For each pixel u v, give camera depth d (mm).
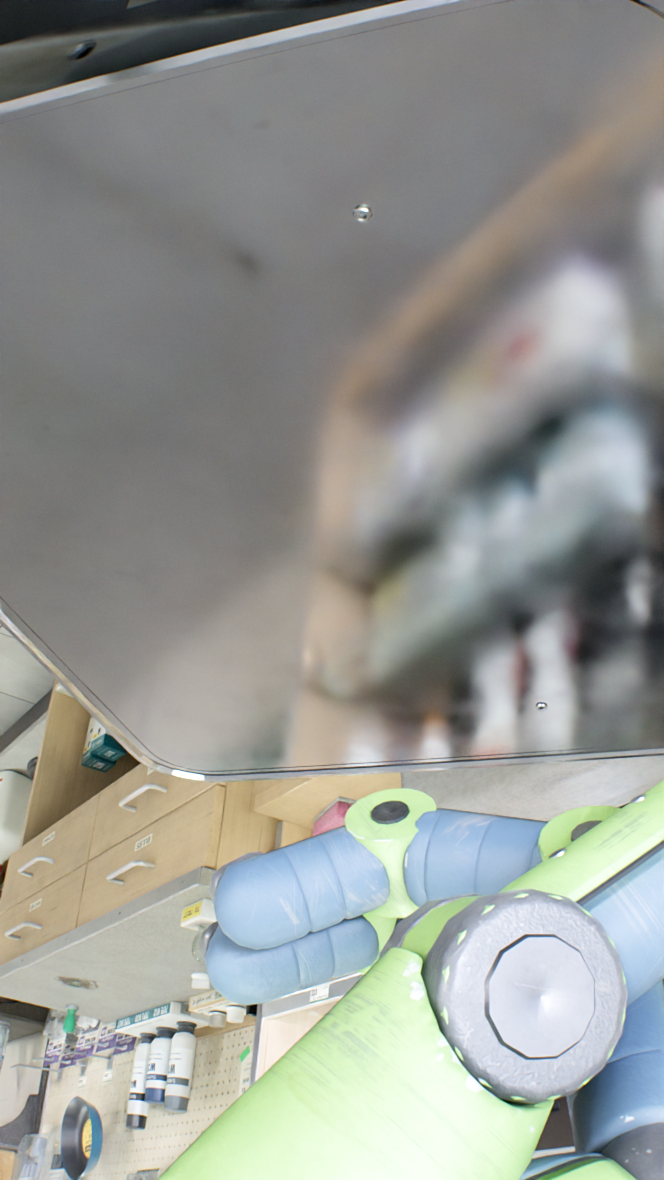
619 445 394
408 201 318
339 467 416
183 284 350
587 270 333
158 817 2178
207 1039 2717
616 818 136
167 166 314
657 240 321
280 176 314
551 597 474
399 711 566
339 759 616
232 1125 112
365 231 328
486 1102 110
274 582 481
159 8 302
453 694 547
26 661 3254
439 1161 105
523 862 169
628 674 520
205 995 2502
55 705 3106
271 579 479
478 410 386
